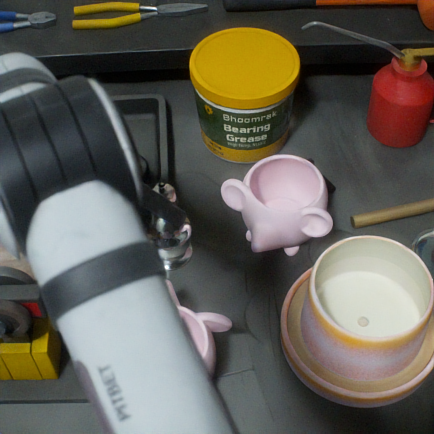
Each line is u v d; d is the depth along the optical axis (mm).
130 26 1028
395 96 906
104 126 313
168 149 970
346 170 943
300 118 1000
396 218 886
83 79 327
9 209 303
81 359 301
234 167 949
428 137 975
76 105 315
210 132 927
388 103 914
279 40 913
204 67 886
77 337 300
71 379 765
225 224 895
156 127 989
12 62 398
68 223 304
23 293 670
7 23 1023
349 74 1052
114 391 293
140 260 306
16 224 307
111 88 1044
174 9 1033
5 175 301
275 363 783
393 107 913
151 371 294
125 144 318
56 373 756
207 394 301
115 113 321
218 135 919
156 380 294
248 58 894
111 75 1061
